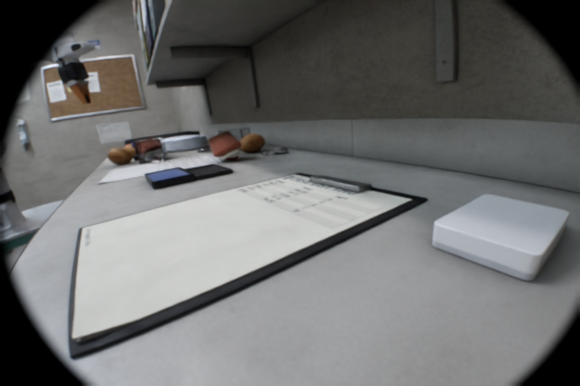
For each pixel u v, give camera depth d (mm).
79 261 199
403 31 397
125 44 2276
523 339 102
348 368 103
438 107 395
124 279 172
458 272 158
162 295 153
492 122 322
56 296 158
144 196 395
